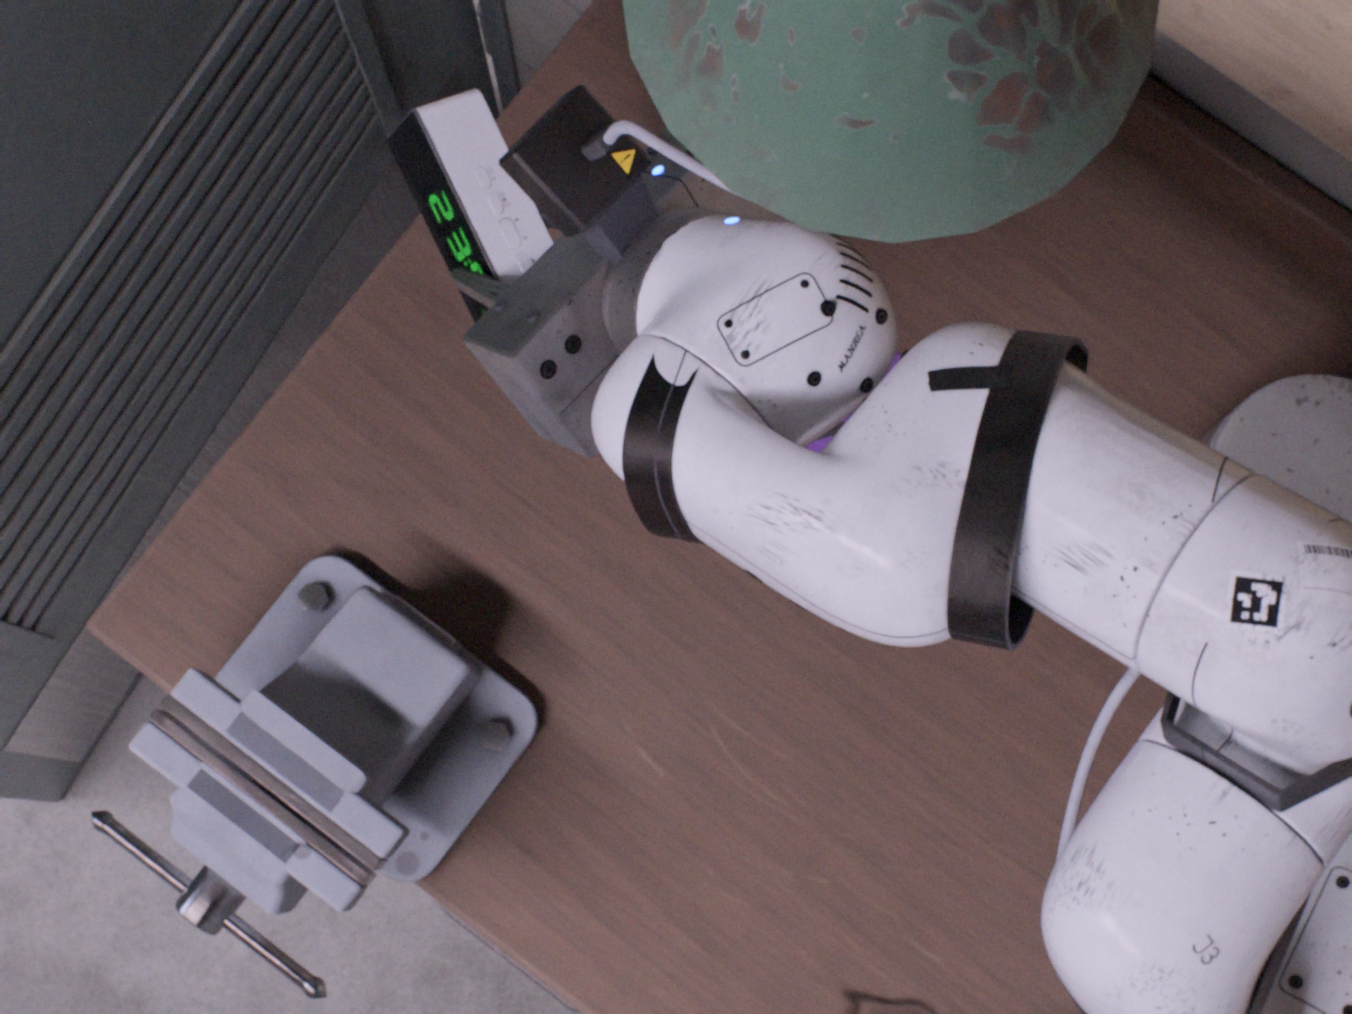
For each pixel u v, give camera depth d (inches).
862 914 42.82
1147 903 25.63
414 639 41.00
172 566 44.02
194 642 43.71
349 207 70.95
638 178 29.52
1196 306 45.58
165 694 78.70
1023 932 42.80
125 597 43.87
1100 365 45.27
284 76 58.19
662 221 29.81
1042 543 24.93
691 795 43.25
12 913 76.97
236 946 76.87
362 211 72.35
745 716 43.60
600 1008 42.35
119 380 59.14
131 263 55.33
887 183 18.14
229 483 44.41
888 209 18.33
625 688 43.67
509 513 44.38
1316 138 42.12
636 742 43.45
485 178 34.71
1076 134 18.47
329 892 37.90
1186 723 26.67
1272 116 42.52
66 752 74.72
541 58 72.72
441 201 35.16
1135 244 45.84
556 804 43.16
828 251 27.48
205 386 66.36
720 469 26.19
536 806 43.15
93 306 54.55
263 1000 76.50
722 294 27.50
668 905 42.79
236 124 57.06
